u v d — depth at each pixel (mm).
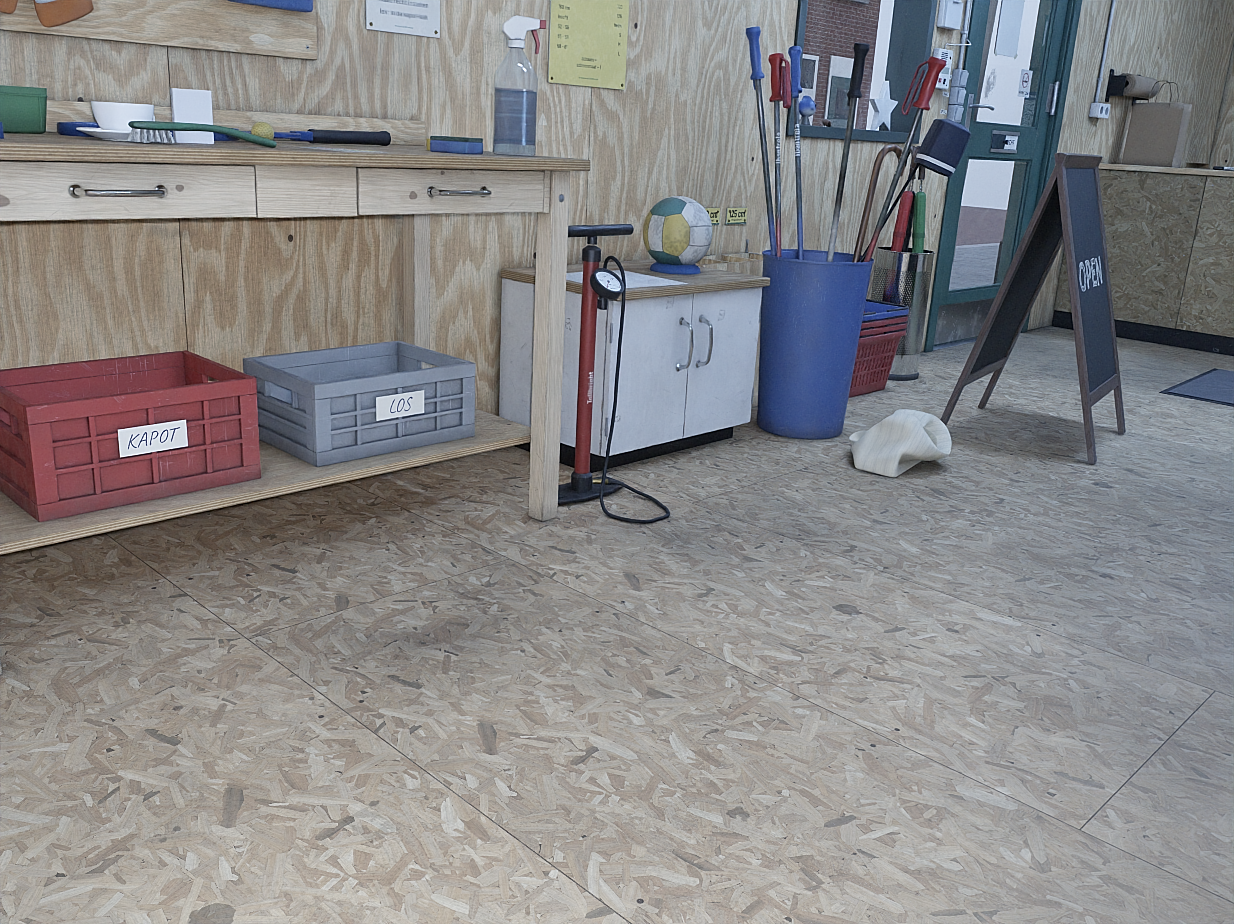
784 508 2671
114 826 1356
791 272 3153
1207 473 3181
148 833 1347
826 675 1844
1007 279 3225
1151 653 1995
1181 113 5533
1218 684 1890
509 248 2977
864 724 1694
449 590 2095
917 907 1292
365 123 2545
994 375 3764
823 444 3259
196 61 2253
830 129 3893
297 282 2543
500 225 2935
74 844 1319
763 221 3763
